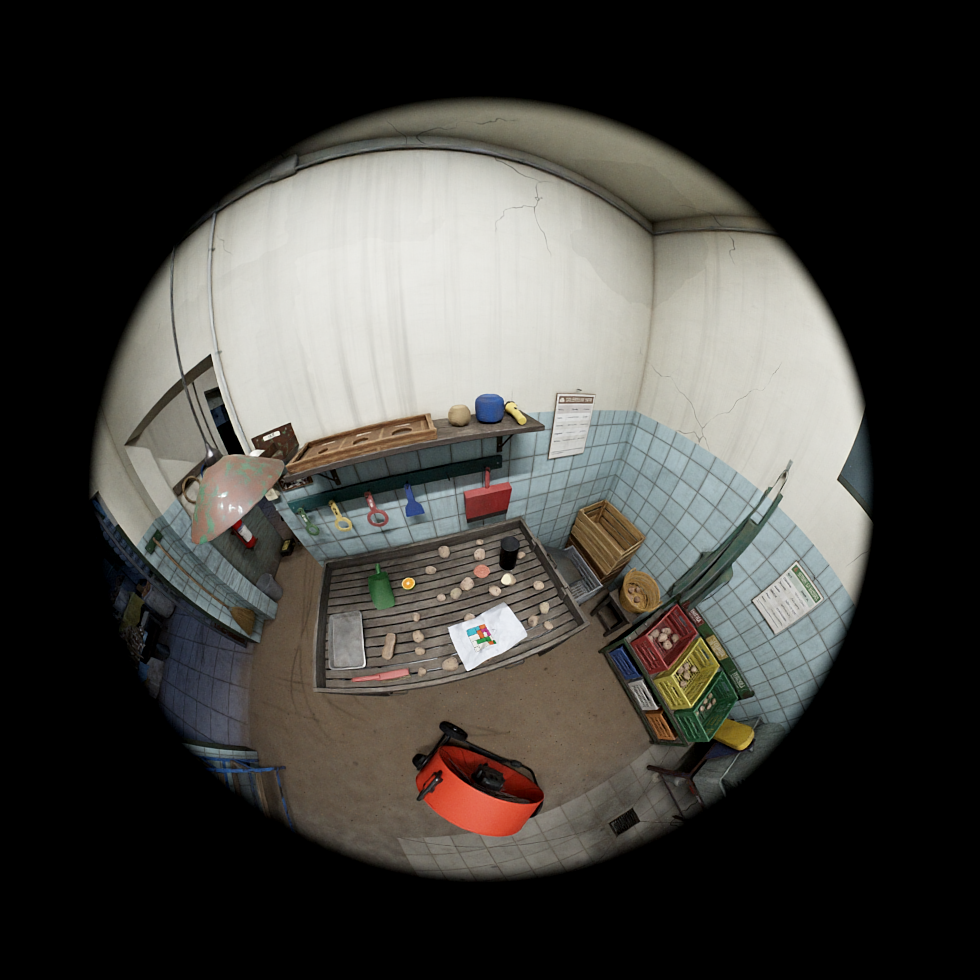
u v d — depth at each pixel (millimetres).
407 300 518
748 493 504
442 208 298
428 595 1023
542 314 673
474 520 1171
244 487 212
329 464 575
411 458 902
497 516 1312
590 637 1389
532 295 612
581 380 920
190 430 656
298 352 473
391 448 631
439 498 1084
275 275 246
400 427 743
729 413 539
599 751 579
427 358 676
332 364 559
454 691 1114
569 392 944
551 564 1060
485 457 1018
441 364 707
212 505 161
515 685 1145
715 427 643
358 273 391
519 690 1110
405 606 963
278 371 473
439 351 673
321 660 624
